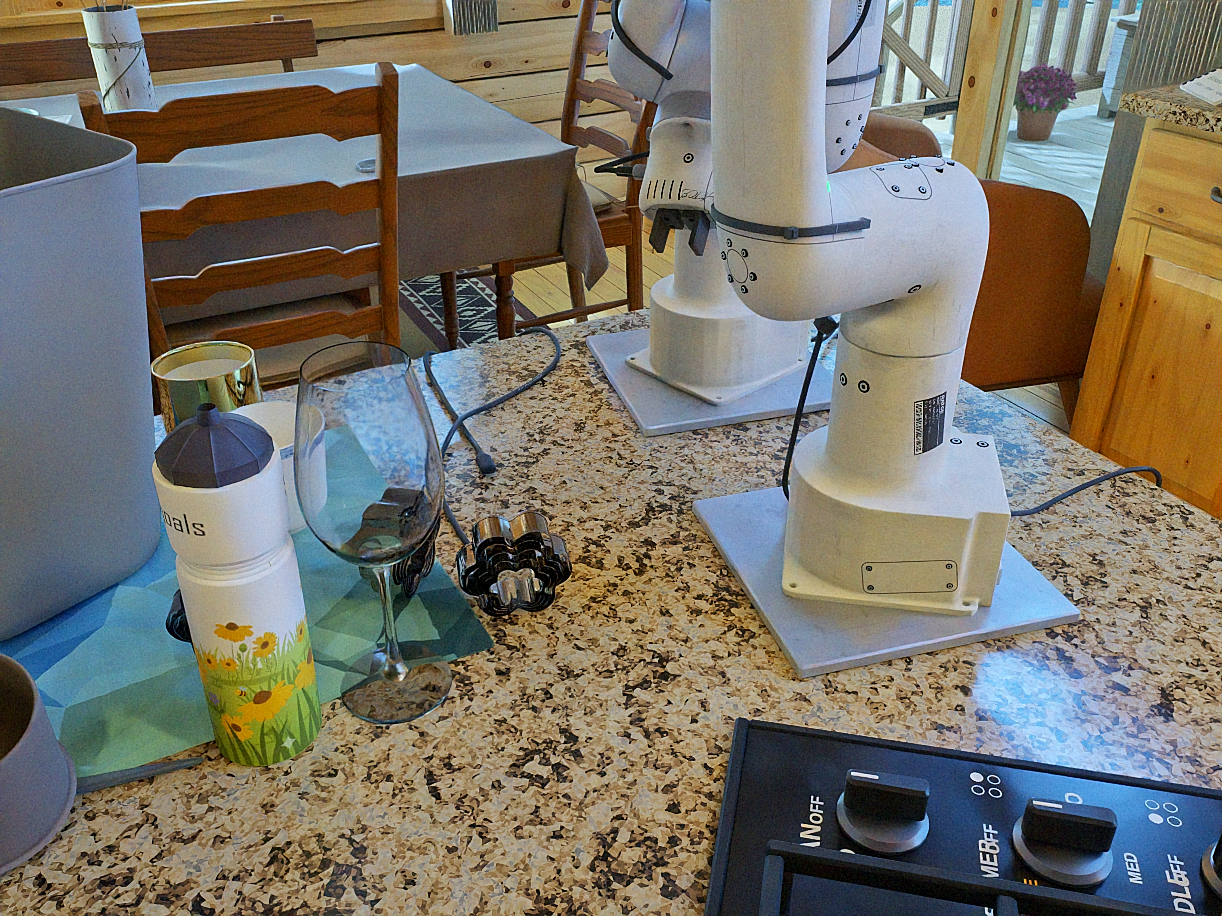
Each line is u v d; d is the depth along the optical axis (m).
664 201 0.766
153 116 1.577
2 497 0.671
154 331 1.804
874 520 0.710
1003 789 0.607
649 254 3.955
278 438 0.854
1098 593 0.767
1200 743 0.646
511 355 1.112
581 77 3.057
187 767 0.640
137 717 0.674
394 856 0.583
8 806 0.533
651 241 0.776
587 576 0.791
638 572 0.795
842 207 0.600
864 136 2.805
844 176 0.623
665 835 0.592
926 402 0.688
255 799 0.618
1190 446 2.138
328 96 1.665
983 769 0.619
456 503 0.877
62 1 3.327
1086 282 2.543
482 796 0.617
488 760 0.640
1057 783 0.610
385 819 0.604
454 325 3.210
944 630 0.718
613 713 0.672
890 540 0.715
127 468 0.735
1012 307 2.415
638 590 0.777
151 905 0.560
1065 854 0.559
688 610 0.757
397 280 1.947
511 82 4.036
